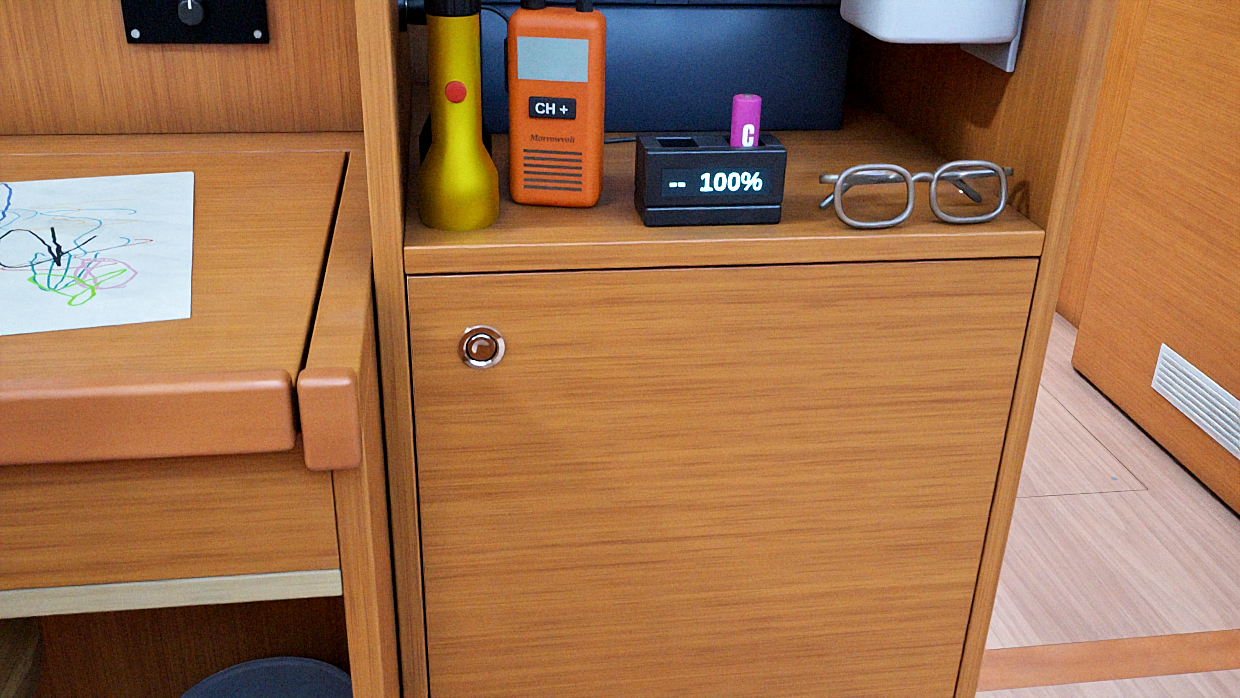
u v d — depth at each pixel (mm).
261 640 1332
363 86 652
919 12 755
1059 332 2631
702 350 758
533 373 746
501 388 748
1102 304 2330
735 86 942
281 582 633
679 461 793
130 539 607
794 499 821
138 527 605
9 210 786
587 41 716
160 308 653
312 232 772
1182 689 1576
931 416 808
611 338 744
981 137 846
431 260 703
